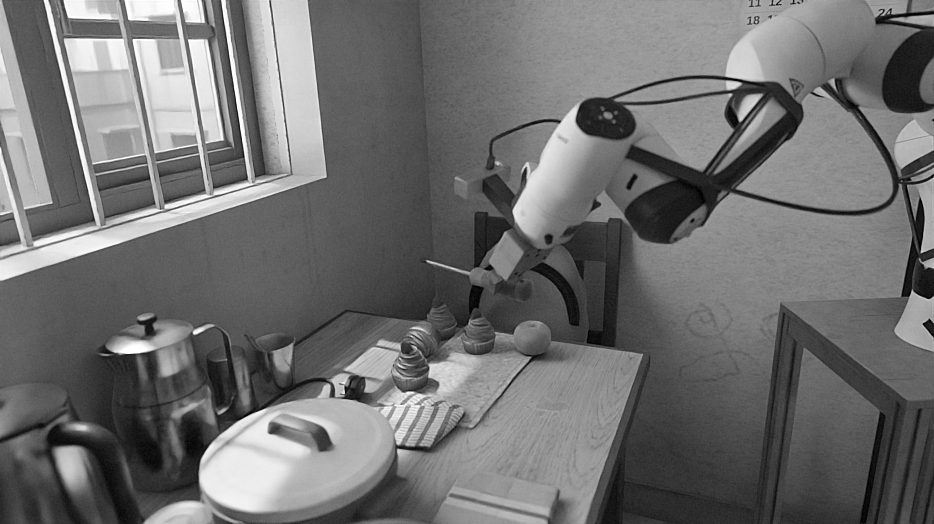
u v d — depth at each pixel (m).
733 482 1.689
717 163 0.721
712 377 1.625
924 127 0.981
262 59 1.310
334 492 0.689
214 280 1.069
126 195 1.083
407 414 0.967
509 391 1.051
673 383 1.672
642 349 1.678
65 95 0.987
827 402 1.531
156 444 0.814
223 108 1.301
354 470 0.721
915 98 0.801
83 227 0.995
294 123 1.325
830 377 1.511
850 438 1.535
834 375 1.506
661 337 1.647
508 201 0.856
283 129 1.336
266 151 1.378
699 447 1.698
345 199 1.405
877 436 1.525
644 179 0.742
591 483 0.821
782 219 1.448
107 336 0.894
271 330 1.215
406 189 1.659
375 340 1.260
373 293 1.551
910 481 0.995
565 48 1.524
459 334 1.261
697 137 1.467
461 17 1.602
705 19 1.389
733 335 1.572
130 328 0.846
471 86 1.646
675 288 1.594
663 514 1.790
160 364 0.800
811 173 1.397
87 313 0.863
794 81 0.771
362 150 1.451
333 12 1.306
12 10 0.894
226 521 0.684
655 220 0.734
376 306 1.570
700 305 1.582
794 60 0.773
